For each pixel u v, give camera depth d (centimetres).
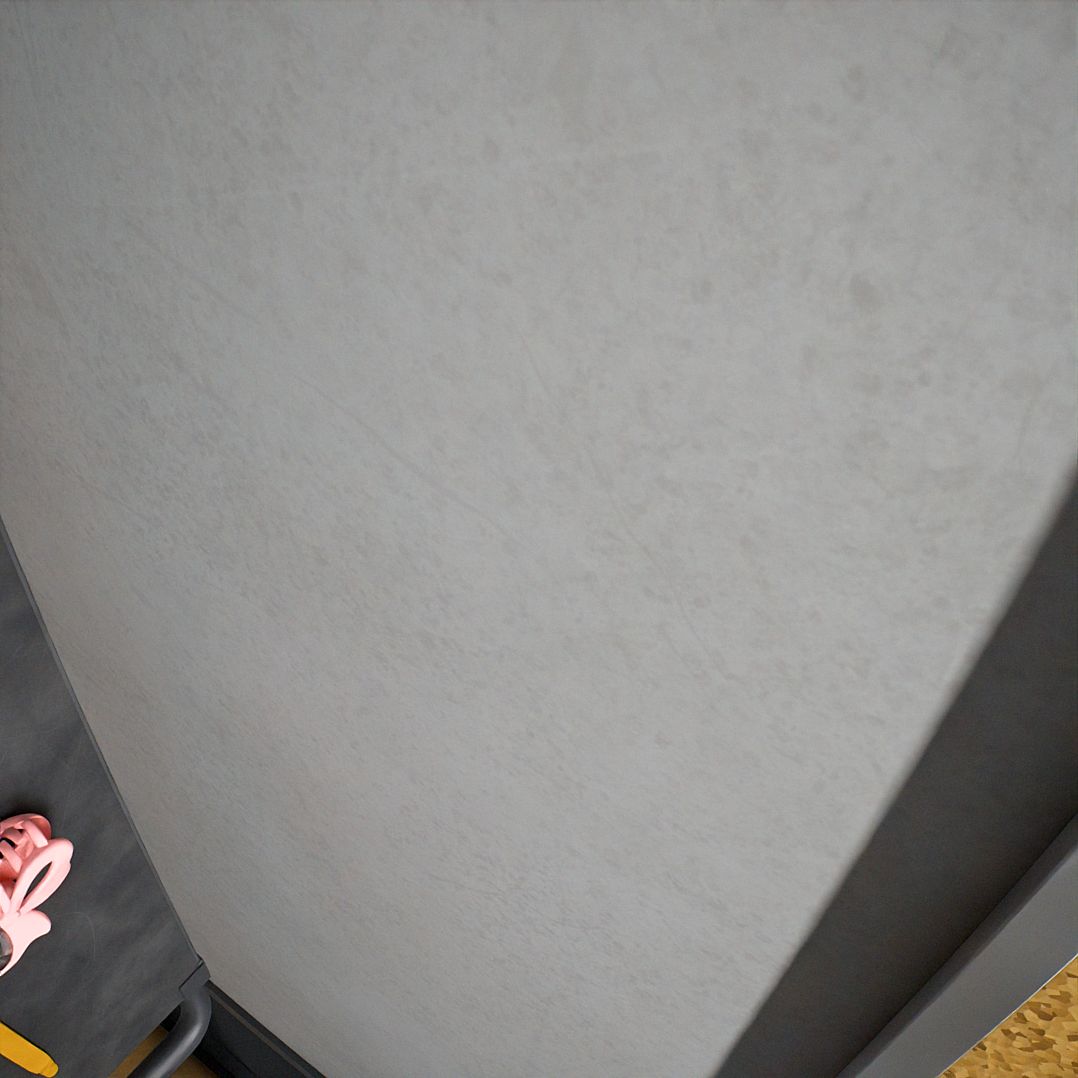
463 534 30.8
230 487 38.1
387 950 60.0
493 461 28.0
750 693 27.0
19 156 34.1
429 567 32.9
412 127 22.9
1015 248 16.4
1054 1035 25.2
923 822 25.7
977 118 15.6
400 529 32.7
